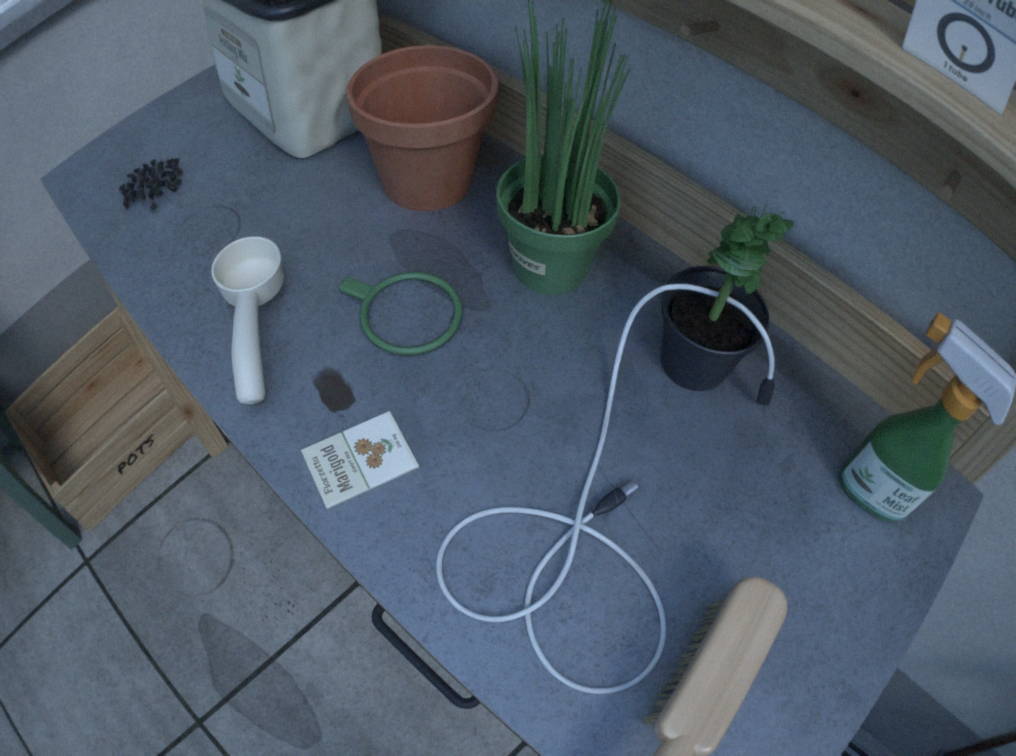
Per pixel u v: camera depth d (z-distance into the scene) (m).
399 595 0.565
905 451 0.539
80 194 0.816
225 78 0.847
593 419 0.660
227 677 1.259
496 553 0.588
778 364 0.702
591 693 0.527
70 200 0.810
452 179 0.760
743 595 0.501
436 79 0.772
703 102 0.680
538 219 0.681
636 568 0.579
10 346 1.360
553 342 0.705
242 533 1.427
